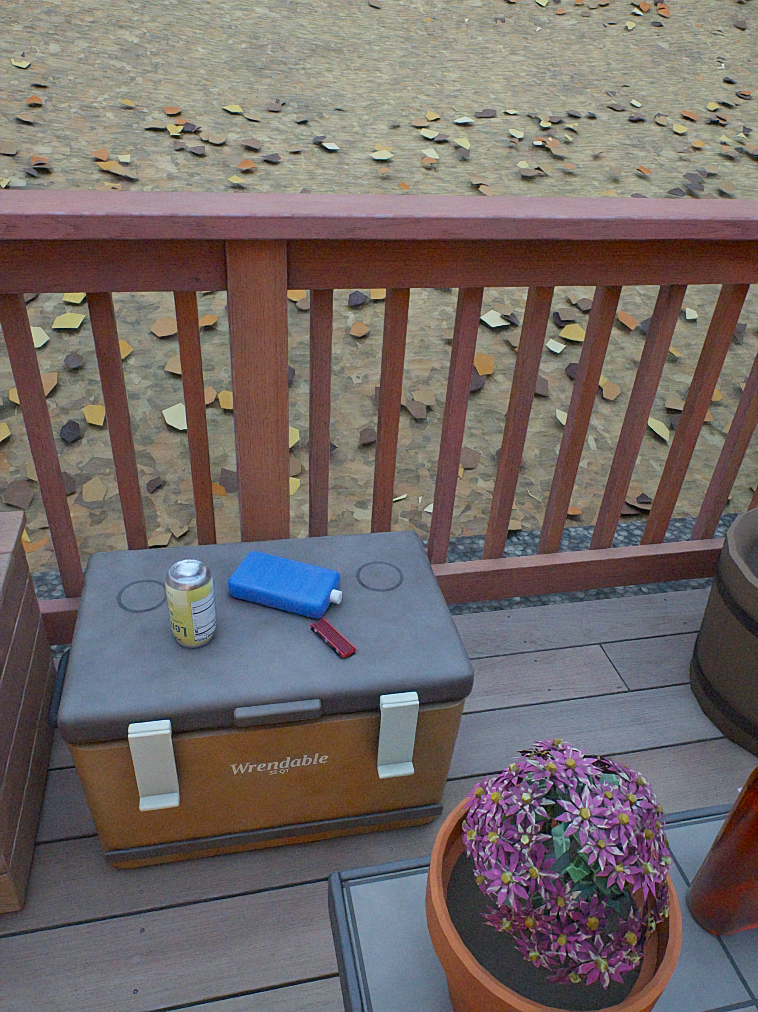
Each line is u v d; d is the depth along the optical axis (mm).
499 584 1627
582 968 382
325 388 1316
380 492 1468
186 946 1100
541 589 1663
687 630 1737
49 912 1129
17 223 988
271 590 1138
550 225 1143
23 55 3383
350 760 1122
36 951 1083
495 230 1130
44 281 1083
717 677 1459
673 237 1198
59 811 1268
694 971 540
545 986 430
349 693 1037
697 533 1743
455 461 1464
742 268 1314
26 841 1141
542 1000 424
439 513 1529
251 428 1258
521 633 1698
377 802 1202
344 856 1229
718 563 1479
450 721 1115
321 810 1184
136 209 1024
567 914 401
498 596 1647
